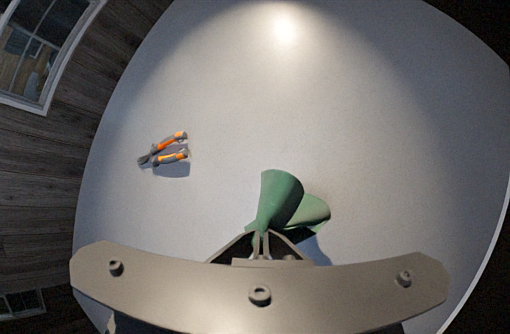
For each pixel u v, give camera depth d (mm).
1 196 334
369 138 361
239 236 100
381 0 374
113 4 548
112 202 534
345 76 387
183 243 443
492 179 245
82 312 1448
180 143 477
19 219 448
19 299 565
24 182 473
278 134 412
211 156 448
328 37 407
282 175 119
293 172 395
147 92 541
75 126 694
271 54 440
